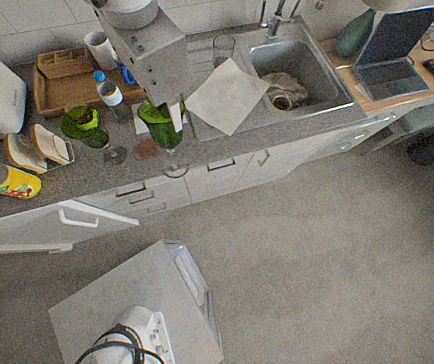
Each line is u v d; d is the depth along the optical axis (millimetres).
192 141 635
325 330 1225
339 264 1355
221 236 1400
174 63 218
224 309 1250
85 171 592
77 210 725
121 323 486
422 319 1256
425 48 1018
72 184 578
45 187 573
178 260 1111
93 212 816
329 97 751
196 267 1202
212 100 693
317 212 1473
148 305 575
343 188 1542
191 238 1391
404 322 1248
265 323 1230
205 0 708
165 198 996
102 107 671
